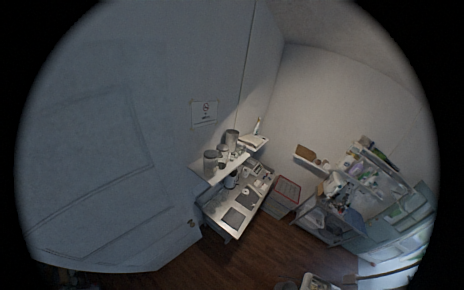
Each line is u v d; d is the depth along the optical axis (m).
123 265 0.469
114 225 0.326
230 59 0.489
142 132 0.259
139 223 0.445
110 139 0.203
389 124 0.471
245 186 1.330
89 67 0.076
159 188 0.442
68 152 0.121
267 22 0.427
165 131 0.315
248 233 1.667
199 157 0.810
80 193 0.178
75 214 0.168
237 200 1.154
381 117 0.520
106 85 0.125
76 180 0.159
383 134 0.570
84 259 0.215
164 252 0.857
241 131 1.169
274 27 0.506
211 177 0.680
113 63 0.107
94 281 0.553
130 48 0.110
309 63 0.784
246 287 1.031
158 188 0.437
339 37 0.307
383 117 0.501
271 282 1.078
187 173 0.786
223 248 1.440
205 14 0.214
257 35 0.475
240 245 1.501
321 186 1.365
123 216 0.350
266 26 0.453
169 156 0.383
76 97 0.088
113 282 0.683
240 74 0.636
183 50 0.290
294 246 1.504
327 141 1.145
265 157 1.976
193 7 0.166
